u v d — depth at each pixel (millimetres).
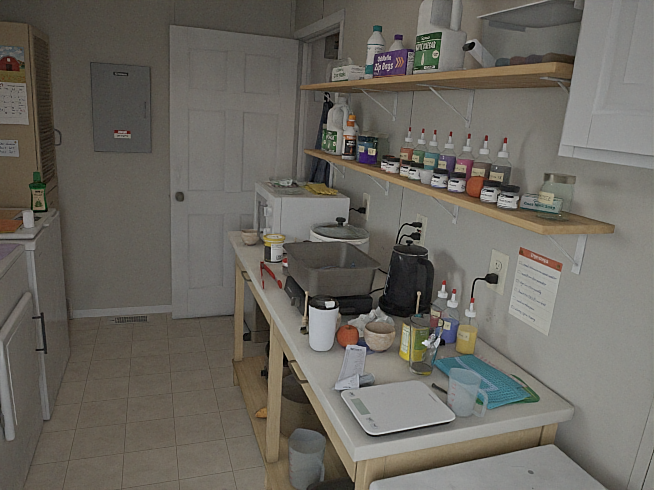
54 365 2490
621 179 1065
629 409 1055
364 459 995
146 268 3584
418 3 1852
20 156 2653
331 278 1529
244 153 3454
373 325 1431
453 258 1686
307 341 1423
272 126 3470
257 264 2089
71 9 3001
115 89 3119
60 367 2643
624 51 726
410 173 1597
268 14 3392
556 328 1253
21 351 1838
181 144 3278
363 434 1023
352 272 1548
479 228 1546
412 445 1028
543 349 1297
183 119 3240
